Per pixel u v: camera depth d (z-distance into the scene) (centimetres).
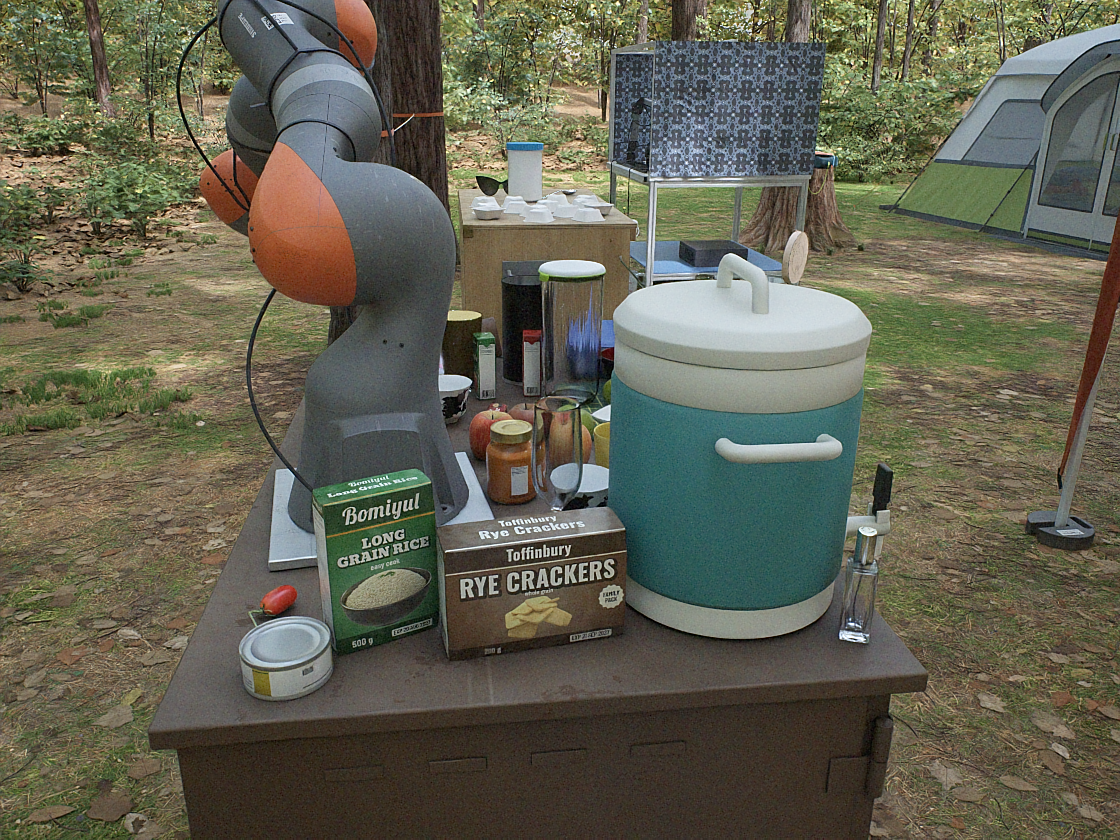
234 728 80.8
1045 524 300.1
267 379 455.4
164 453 361.5
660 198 1245.2
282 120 112.8
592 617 92.1
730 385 83.3
